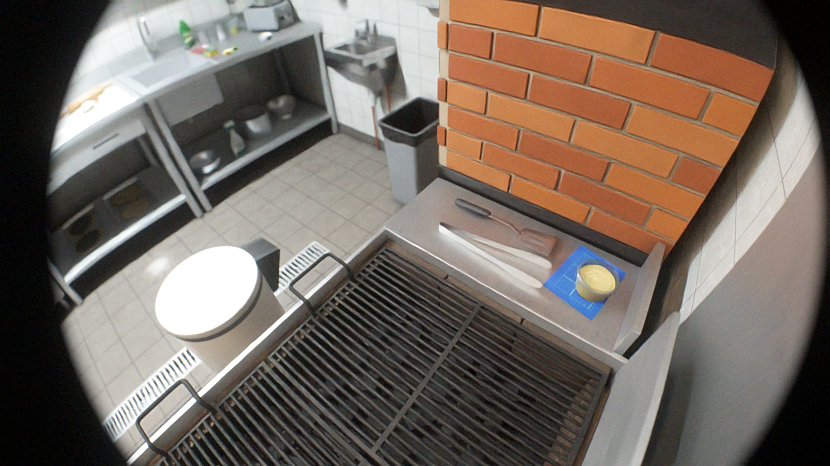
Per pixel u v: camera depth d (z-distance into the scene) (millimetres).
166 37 2124
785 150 478
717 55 509
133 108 1630
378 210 2311
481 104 860
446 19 784
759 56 473
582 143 759
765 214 481
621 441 436
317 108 2946
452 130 973
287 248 2071
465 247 892
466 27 762
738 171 706
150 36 2030
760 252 433
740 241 544
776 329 312
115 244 1825
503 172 948
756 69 480
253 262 1123
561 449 573
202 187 2188
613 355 661
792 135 462
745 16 500
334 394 636
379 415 698
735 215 620
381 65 2096
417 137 1864
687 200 683
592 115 709
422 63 2082
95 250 1778
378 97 2426
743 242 529
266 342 699
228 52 2010
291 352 712
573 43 647
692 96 571
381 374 665
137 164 2308
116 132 1608
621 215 802
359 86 2545
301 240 2118
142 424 1307
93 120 1491
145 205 2041
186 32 2157
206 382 1478
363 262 877
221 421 605
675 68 563
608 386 683
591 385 647
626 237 828
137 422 523
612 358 664
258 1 2216
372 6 2042
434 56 2001
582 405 618
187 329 937
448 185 1075
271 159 2748
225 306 992
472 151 968
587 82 681
